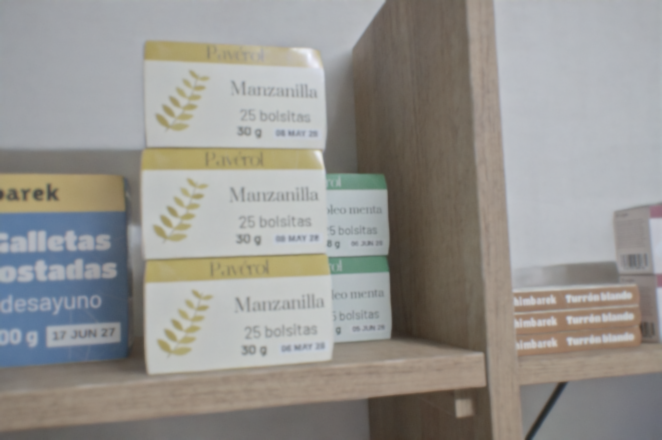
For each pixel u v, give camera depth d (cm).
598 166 83.4
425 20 52.1
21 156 65.7
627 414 81.0
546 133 81.8
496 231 43.4
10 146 65.5
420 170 54.0
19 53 66.5
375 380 40.5
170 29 70.8
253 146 41.6
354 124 75.3
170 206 39.8
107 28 69.0
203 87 41.0
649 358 59.4
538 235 80.2
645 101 86.2
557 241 80.8
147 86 40.1
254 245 40.8
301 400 39.2
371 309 52.9
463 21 44.9
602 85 84.7
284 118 42.3
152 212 39.6
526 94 81.6
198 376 37.9
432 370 41.6
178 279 39.5
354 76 74.7
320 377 39.7
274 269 41.0
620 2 86.7
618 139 84.6
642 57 86.8
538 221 80.3
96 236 47.2
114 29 69.2
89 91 68.0
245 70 41.9
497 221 43.5
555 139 82.1
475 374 42.3
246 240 40.7
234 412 68.7
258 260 40.9
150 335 38.8
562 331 61.1
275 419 69.7
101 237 47.3
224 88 41.4
